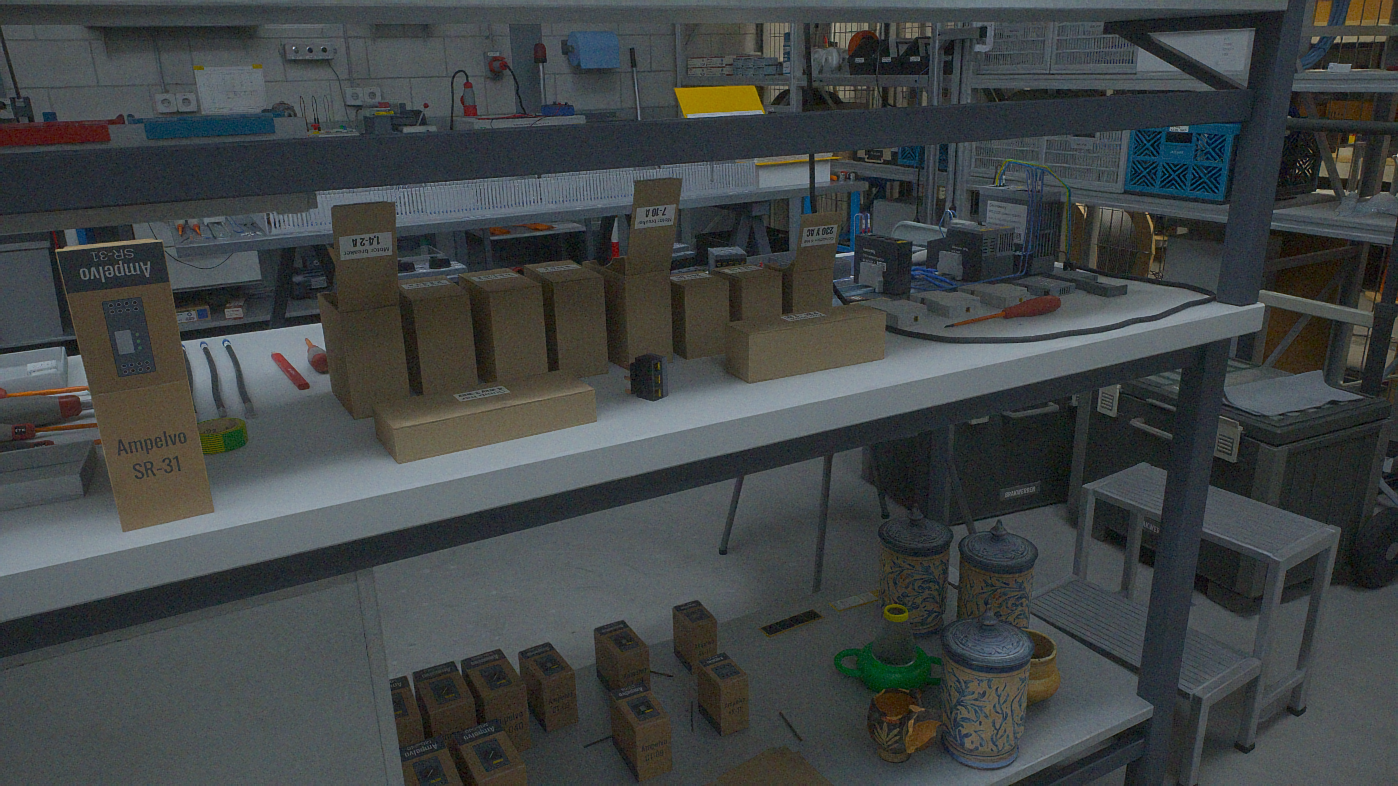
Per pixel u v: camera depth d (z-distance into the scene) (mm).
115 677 811
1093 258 4164
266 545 790
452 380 1039
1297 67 2754
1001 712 1396
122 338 716
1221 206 2939
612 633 1629
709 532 2739
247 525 778
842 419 1049
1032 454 2767
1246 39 2794
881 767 1445
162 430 756
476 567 2578
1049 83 3407
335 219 904
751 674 1672
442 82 5205
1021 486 2784
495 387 972
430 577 2533
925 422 1158
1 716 777
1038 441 2762
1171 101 1207
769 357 1079
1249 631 2209
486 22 1020
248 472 870
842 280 1559
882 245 1453
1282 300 2535
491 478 869
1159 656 1540
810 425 1030
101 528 768
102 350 713
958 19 1245
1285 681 1866
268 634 863
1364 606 2297
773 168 2941
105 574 738
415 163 795
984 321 1308
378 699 929
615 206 2636
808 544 2657
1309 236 3325
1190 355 1373
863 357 1138
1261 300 2588
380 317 980
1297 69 2757
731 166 3044
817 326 1096
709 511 2868
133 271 697
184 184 720
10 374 1168
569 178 2602
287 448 923
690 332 1161
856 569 2520
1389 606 2295
